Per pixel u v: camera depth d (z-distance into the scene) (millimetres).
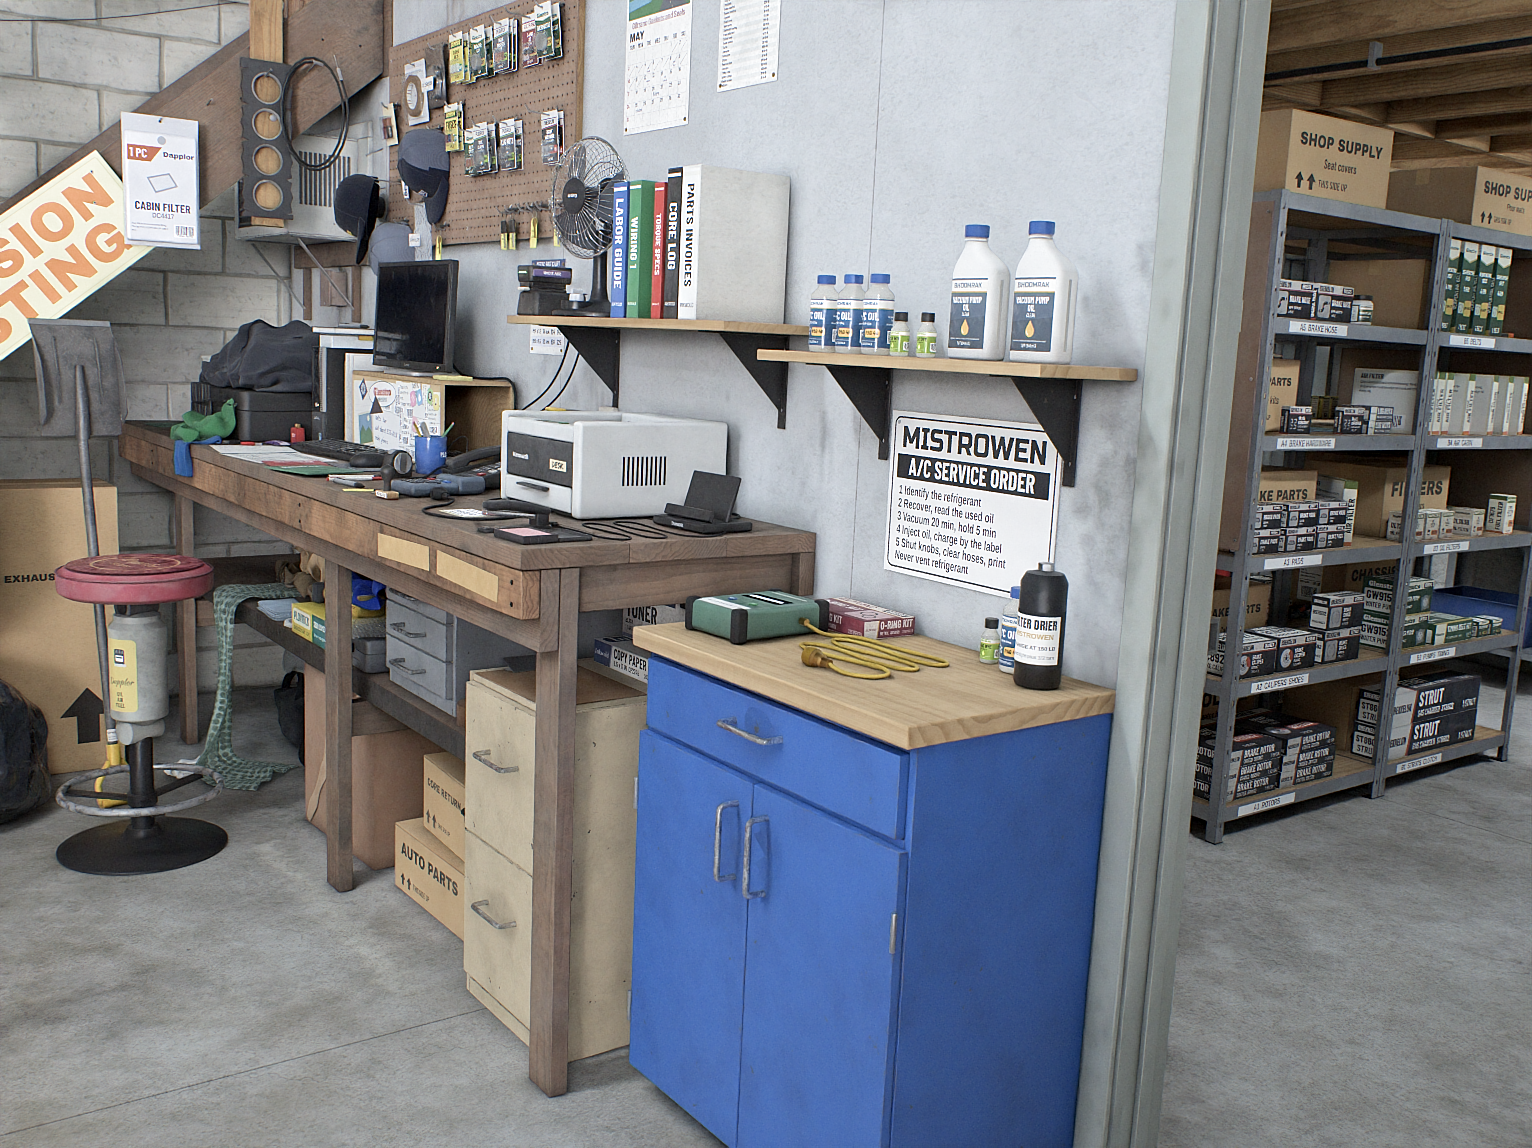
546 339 3674
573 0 3407
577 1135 2513
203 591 3644
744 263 2752
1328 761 4562
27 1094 2553
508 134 3667
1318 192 4080
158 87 4923
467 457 3371
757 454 2949
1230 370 2136
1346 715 4890
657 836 2512
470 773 2927
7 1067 2641
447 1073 2701
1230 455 4069
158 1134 2449
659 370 3240
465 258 4049
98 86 4812
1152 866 2219
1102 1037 2256
